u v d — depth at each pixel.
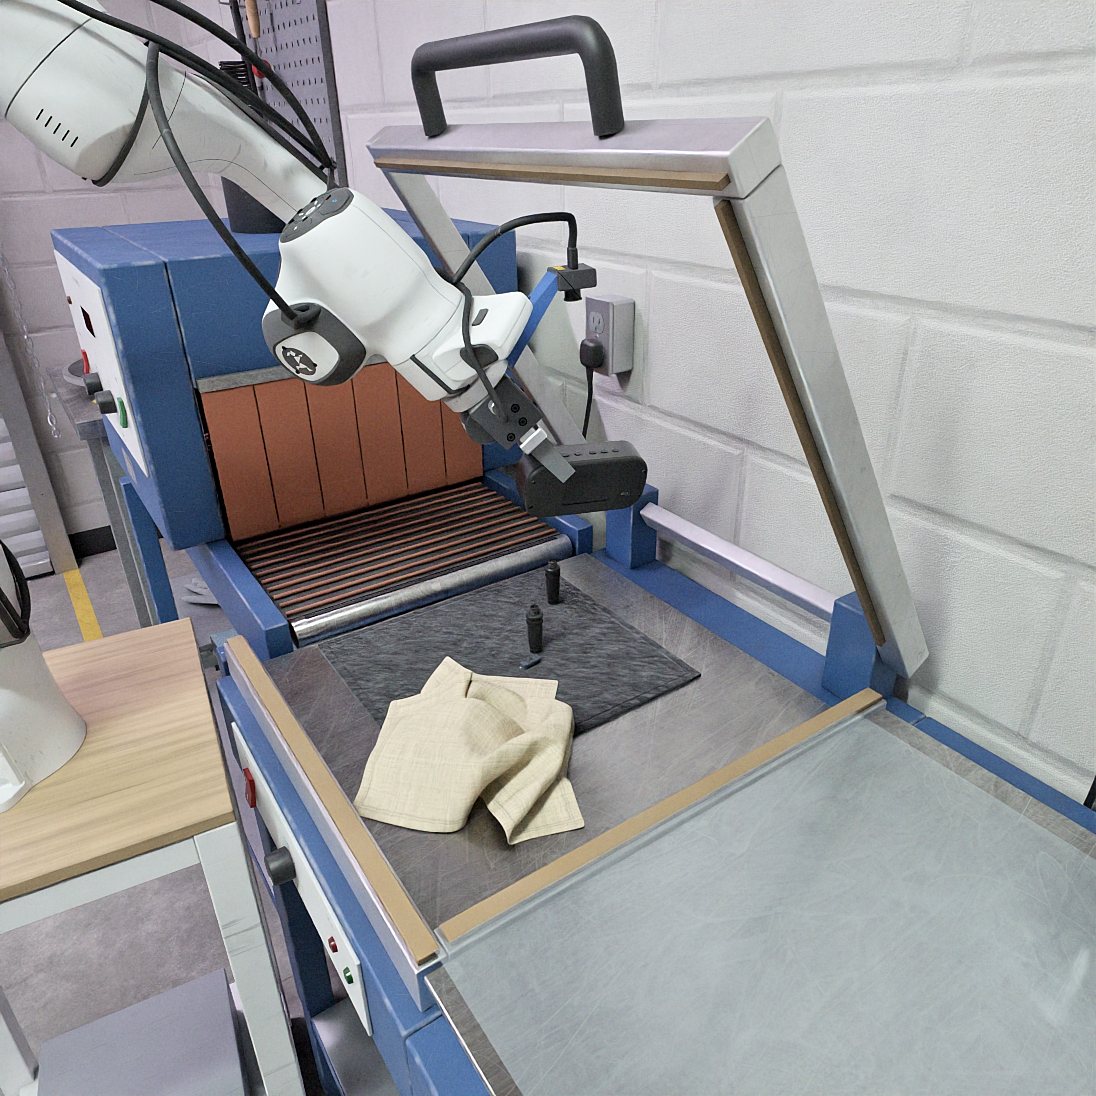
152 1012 1.204
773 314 0.550
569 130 0.610
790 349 0.565
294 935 1.127
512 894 0.633
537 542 1.201
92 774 0.822
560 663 0.955
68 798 0.793
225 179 1.242
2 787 0.793
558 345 1.351
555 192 1.248
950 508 0.844
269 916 1.641
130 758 0.841
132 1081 1.119
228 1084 1.112
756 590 1.116
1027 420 0.757
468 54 0.649
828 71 0.828
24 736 0.797
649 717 0.872
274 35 1.941
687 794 0.723
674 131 0.522
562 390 1.376
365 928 0.667
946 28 0.726
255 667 0.907
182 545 1.167
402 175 0.881
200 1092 1.104
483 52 0.631
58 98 0.587
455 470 1.366
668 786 0.781
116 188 2.690
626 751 0.825
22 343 2.701
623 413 1.255
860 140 0.819
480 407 0.731
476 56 0.642
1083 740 0.795
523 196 1.320
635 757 0.817
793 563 1.046
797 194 0.895
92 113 0.596
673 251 1.074
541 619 0.953
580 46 0.542
